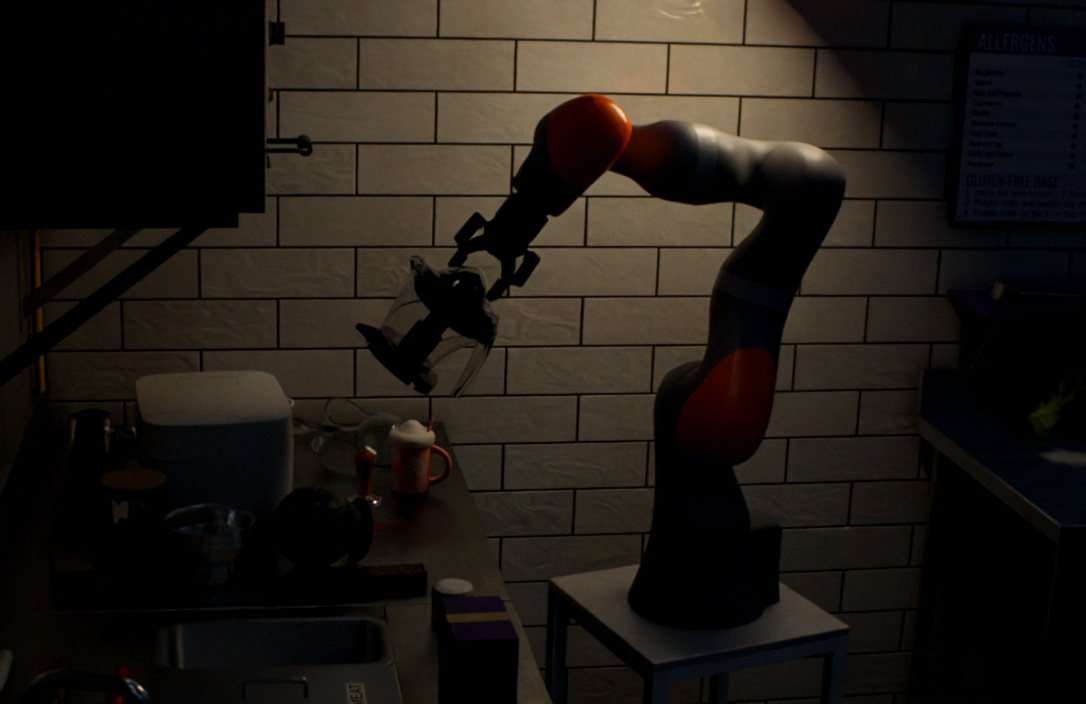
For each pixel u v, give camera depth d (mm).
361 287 3317
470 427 3429
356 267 3308
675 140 2715
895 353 3540
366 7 3177
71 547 2670
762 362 2807
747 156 2803
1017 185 3468
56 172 2382
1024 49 3393
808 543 3622
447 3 3200
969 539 3686
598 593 3020
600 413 3467
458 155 3280
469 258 3337
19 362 2502
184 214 2470
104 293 2496
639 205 3365
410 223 3300
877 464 3600
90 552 2653
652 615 2908
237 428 2695
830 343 3512
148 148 2395
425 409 3404
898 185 3443
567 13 3241
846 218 3442
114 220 2456
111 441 2956
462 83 3244
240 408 2758
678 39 3289
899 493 3627
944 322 3540
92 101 2365
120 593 2500
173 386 2867
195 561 2529
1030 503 3029
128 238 2996
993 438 3405
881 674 3739
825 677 2935
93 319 3247
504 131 3282
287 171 3234
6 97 2343
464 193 3301
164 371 3297
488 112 3267
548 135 2667
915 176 3444
